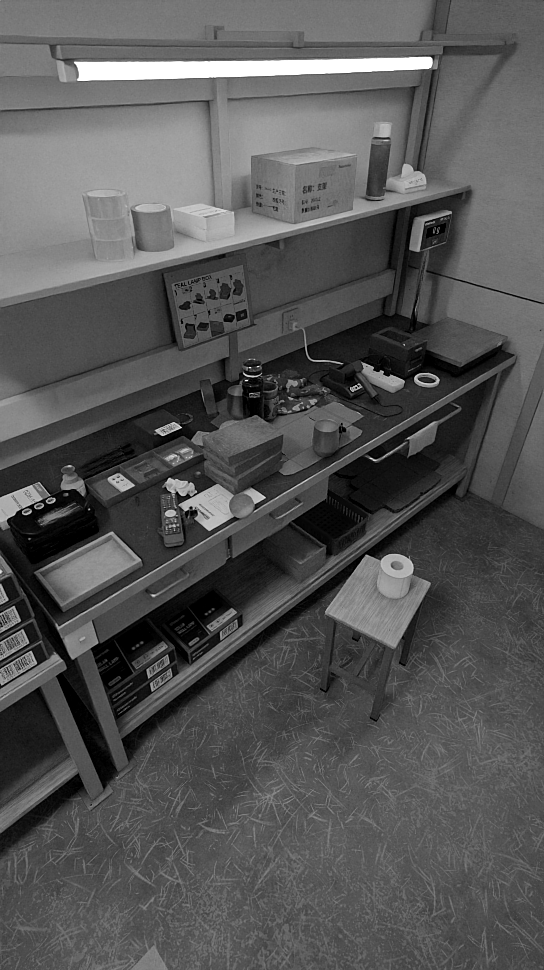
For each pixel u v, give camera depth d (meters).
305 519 2.286
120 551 1.434
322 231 2.204
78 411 1.756
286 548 2.164
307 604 2.314
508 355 2.377
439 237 2.222
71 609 1.290
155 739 1.863
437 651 2.144
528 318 2.306
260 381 1.802
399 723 1.916
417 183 2.088
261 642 2.165
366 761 1.814
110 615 1.388
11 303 1.211
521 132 2.044
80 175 1.491
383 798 1.728
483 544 2.608
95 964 1.422
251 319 2.030
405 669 2.080
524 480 2.647
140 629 1.790
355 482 2.610
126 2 1.388
